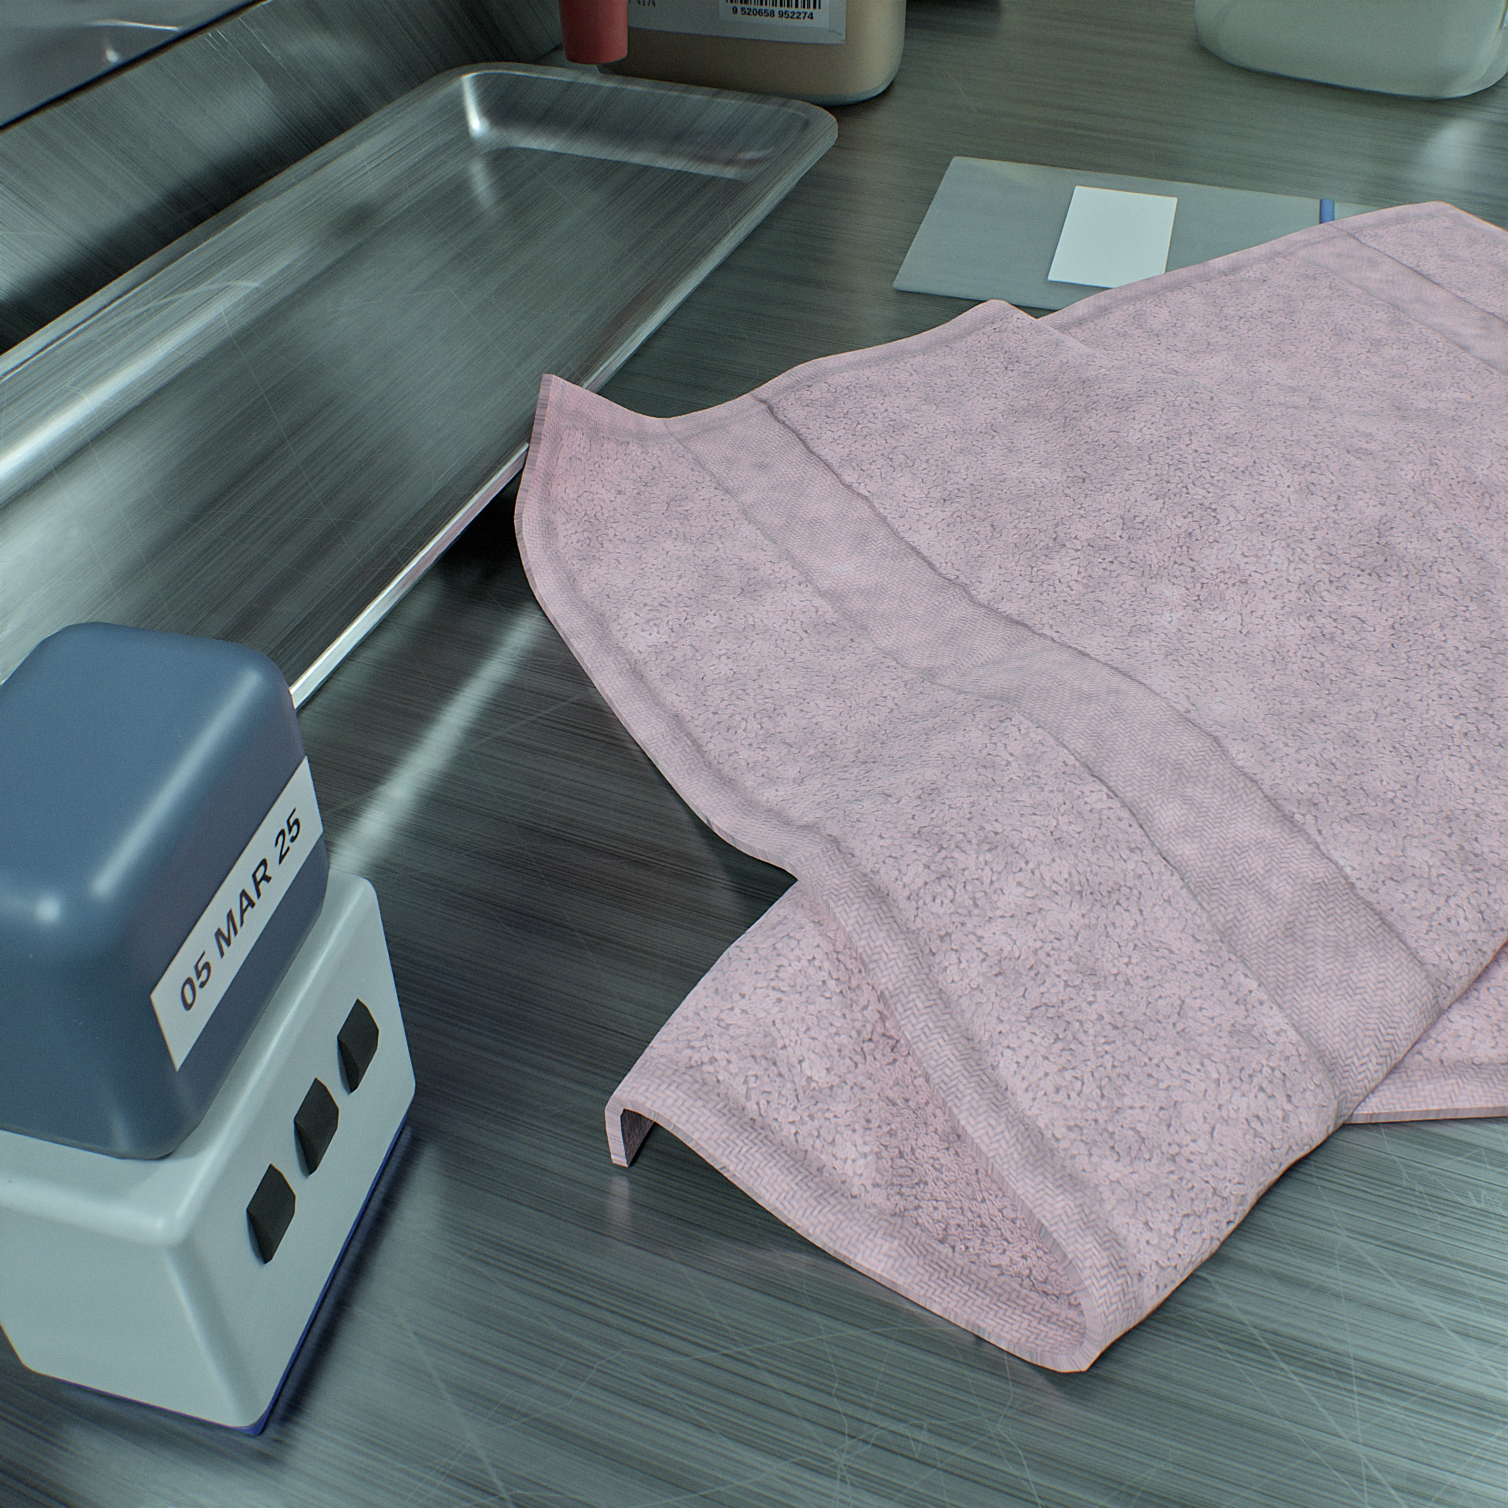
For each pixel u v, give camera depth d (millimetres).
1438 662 276
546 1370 198
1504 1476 187
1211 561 301
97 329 367
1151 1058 216
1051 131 513
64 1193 164
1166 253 439
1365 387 383
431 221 448
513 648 308
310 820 180
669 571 323
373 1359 199
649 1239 212
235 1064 177
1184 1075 215
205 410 368
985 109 527
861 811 248
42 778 154
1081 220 455
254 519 334
